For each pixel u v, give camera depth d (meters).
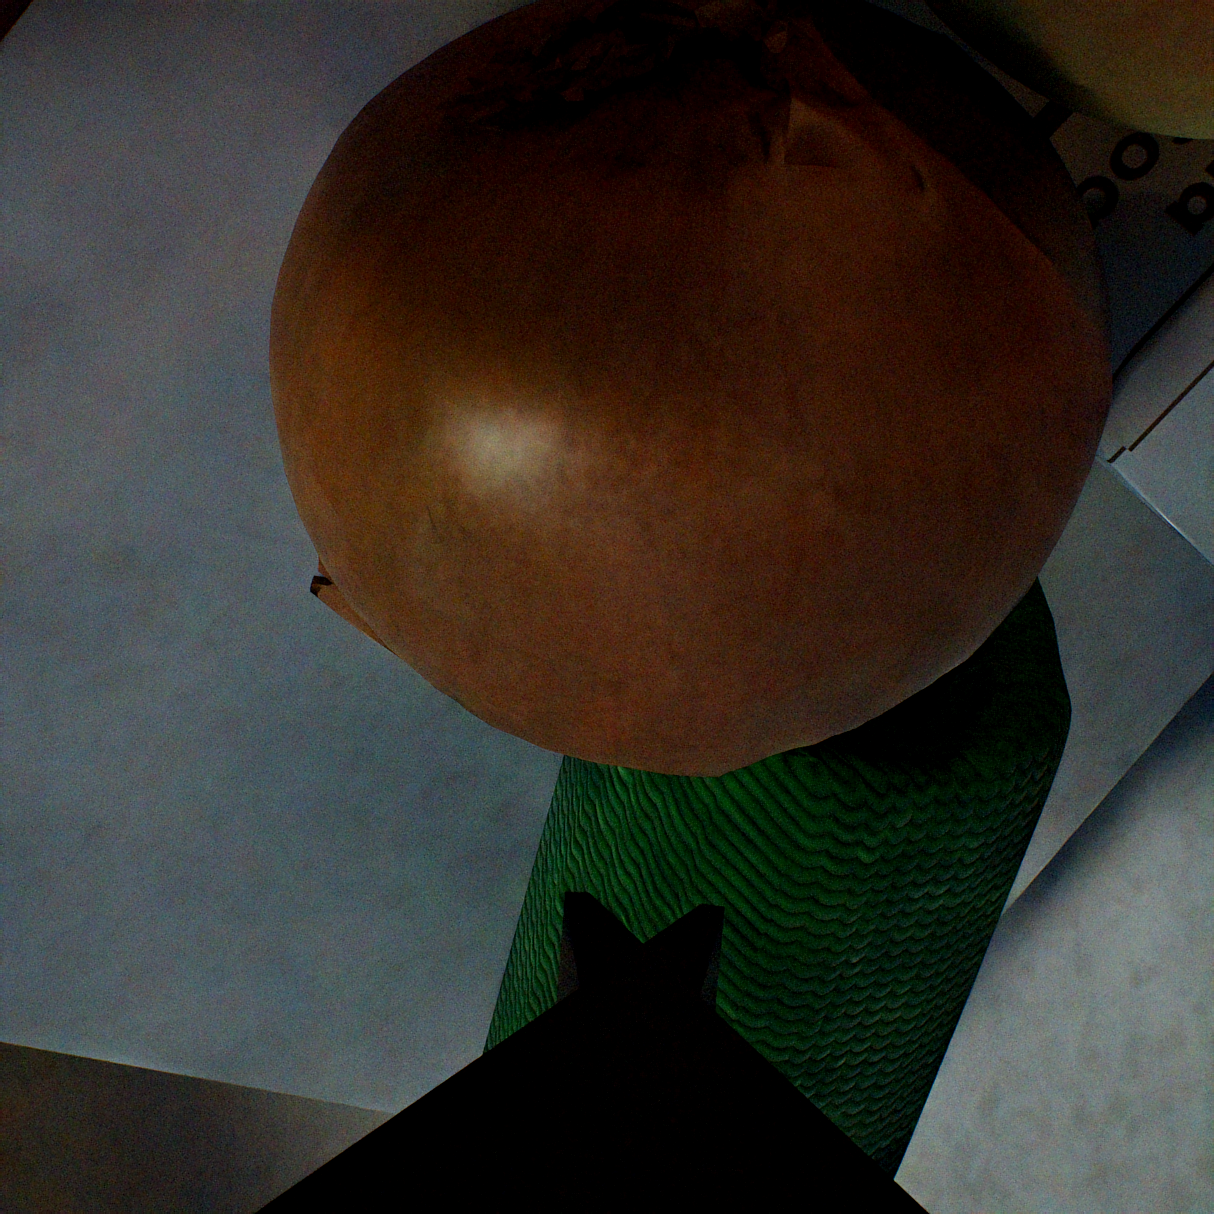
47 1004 0.338
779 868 0.307
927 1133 0.462
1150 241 0.317
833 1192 0.148
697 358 0.233
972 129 0.250
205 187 0.278
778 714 0.250
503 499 0.238
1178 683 0.423
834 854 0.307
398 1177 0.146
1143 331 0.313
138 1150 0.568
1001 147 0.251
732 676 0.245
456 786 0.352
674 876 0.314
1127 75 0.250
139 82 0.267
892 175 0.240
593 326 0.233
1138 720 0.423
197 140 0.275
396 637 0.258
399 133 0.250
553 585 0.241
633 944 0.179
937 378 0.239
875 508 0.238
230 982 0.353
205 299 0.287
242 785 0.333
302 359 0.252
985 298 0.242
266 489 0.306
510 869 0.368
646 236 0.234
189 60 0.269
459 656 0.251
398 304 0.241
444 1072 0.387
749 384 0.233
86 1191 0.574
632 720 0.250
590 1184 0.147
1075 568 0.392
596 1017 0.168
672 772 0.261
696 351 0.233
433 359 0.239
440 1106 0.154
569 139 0.239
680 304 0.233
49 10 0.258
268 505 0.308
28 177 0.267
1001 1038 0.458
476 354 0.237
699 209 0.235
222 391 0.295
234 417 0.298
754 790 0.303
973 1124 0.457
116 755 0.319
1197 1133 0.434
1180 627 0.414
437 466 0.240
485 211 0.239
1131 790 0.455
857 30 0.250
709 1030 0.167
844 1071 0.331
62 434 0.288
